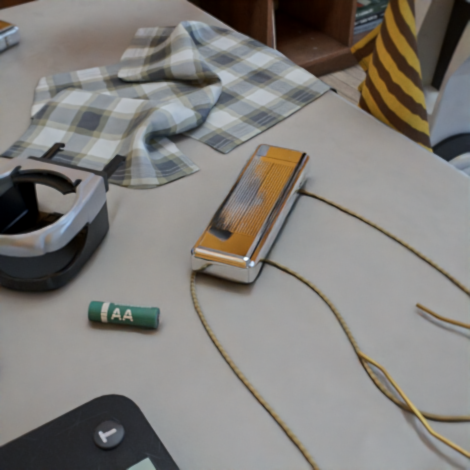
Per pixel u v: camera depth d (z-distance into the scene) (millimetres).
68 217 480
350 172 605
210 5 2491
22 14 891
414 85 646
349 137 648
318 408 418
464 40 876
